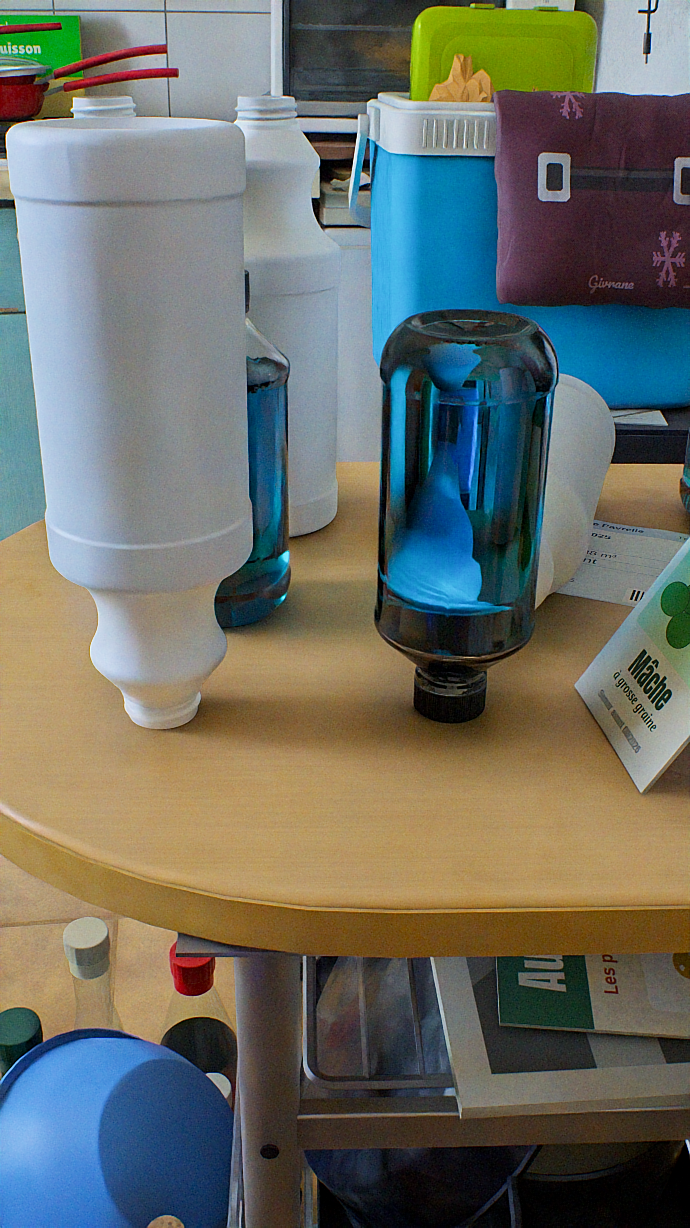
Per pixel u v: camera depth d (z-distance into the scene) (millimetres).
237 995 429
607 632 546
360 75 1752
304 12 1941
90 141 336
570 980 482
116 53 1811
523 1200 621
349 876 384
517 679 504
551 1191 625
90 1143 678
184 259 359
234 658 517
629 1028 461
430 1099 472
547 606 570
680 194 1164
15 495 1753
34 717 469
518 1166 589
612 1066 450
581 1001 473
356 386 1749
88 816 410
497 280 1193
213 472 399
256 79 2061
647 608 475
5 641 527
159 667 436
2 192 1531
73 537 404
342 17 1945
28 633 535
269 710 478
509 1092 438
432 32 1263
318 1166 672
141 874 387
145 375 371
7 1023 775
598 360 1291
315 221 590
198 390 381
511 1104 433
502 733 465
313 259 574
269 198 567
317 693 491
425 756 449
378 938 378
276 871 385
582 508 537
